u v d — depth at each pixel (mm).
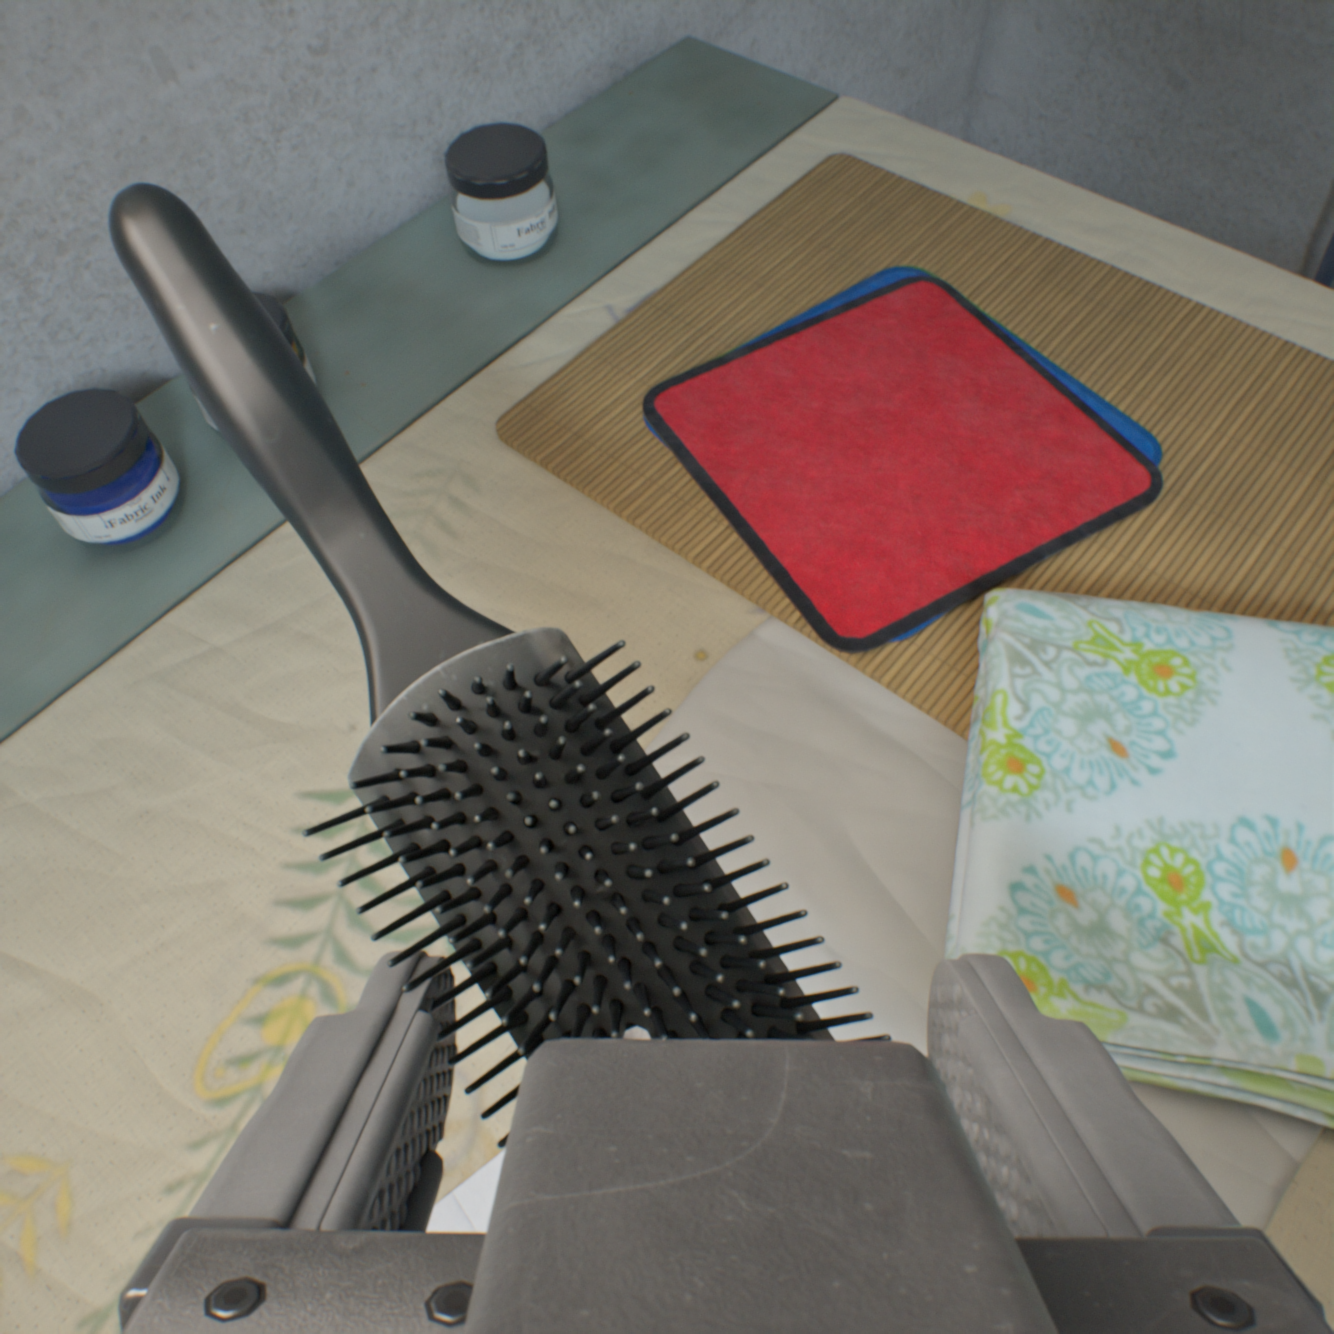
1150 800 418
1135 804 418
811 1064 79
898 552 530
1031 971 384
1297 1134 390
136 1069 425
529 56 756
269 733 506
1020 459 558
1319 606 508
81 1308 380
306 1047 141
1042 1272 88
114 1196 400
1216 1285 86
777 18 945
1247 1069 364
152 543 580
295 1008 435
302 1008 435
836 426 578
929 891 447
